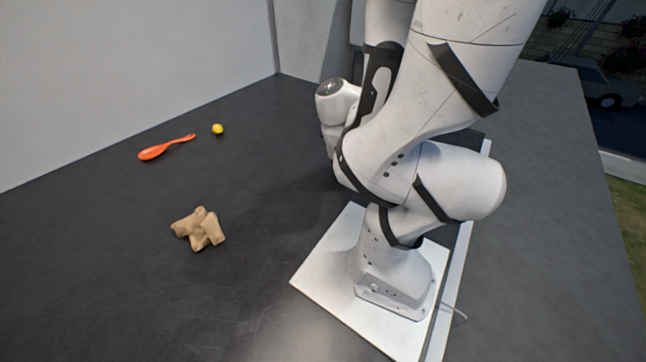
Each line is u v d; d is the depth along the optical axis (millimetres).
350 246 640
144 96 986
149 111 1024
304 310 531
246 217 713
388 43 369
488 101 226
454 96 231
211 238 617
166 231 671
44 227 670
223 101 1256
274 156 929
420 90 244
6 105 697
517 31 194
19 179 780
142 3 862
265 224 696
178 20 979
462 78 216
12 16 646
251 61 1368
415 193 325
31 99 733
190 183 810
